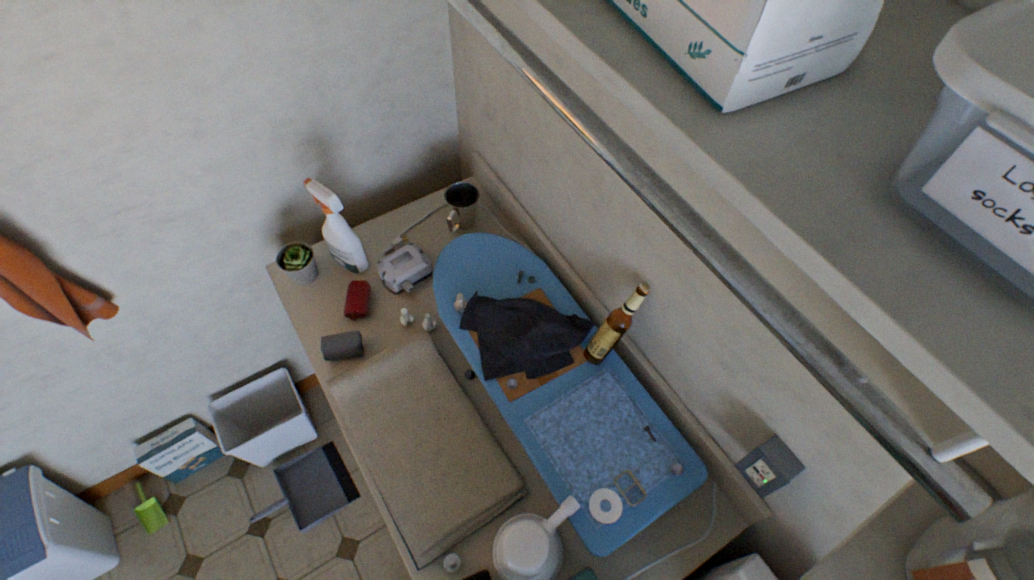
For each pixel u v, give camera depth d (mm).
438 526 1067
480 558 1073
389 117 1440
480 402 1245
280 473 2017
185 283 1469
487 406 1240
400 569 1865
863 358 704
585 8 432
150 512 1932
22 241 1151
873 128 367
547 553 944
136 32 991
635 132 900
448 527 1067
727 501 1147
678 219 438
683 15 364
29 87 963
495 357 1201
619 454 1104
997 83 238
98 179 1144
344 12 1173
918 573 554
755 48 331
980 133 265
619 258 1130
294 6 1108
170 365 1666
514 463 1174
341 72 1271
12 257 1064
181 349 1642
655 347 1167
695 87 379
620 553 1087
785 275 756
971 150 273
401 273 1360
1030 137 233
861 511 838
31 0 881
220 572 1841
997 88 239
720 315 923
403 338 1325
